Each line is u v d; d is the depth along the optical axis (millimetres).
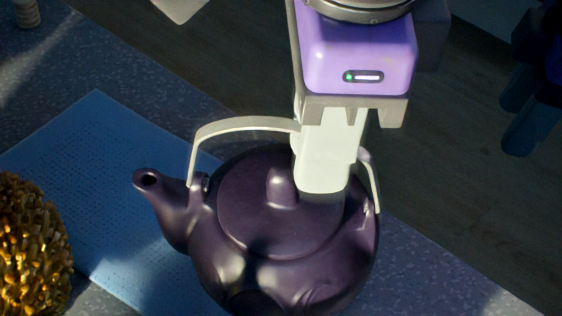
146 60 1105
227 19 2670
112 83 1084
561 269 2150
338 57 586
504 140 1155
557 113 1119
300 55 621
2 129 1047
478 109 2444
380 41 590
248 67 2556
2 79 1093
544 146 2365
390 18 596
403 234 949
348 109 620
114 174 991
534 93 1092
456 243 2199
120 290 910
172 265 922
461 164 2338
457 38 2600
